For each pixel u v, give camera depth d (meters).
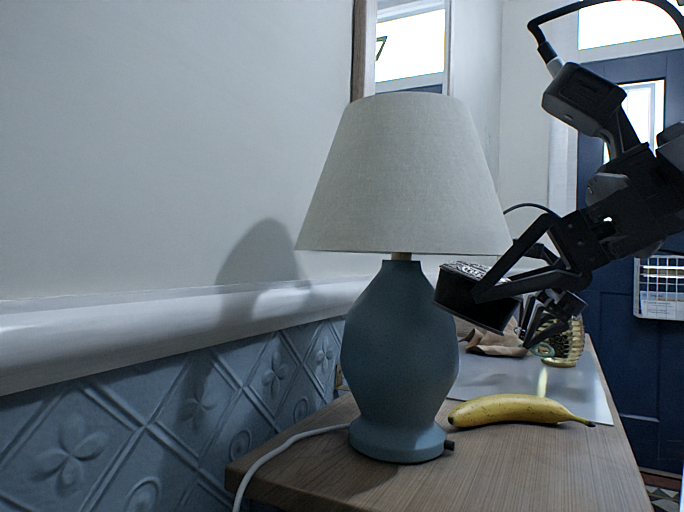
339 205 0.435
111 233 0.358
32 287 0.306
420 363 0.451
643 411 2.225
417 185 0.414
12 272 0.294
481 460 0.477
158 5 0.395
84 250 0.338
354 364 0.473
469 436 0.541
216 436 0.473
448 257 1.425
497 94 2.373
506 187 2.465
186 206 0.429
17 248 0.297
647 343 2.223
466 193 0.423
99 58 0.346
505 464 0.469
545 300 0.757
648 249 0.280
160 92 0.399
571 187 2.377
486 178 0.455
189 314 0.405
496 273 0.312
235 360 0.498
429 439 0.476
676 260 2.169
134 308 0.359
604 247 0.274
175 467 0.423
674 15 0.297
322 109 0.666
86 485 0.343
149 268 0.392
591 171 2.337
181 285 0.425
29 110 0.302
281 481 0.422
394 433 0.473
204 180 0.450
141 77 0.381
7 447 0.293
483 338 1.026
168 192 0.409
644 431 2.212
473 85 1.751
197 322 0.414
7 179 0.290
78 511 0.338
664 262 2.190
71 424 0.332
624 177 0.251
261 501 0.429
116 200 0.362
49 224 0.315
